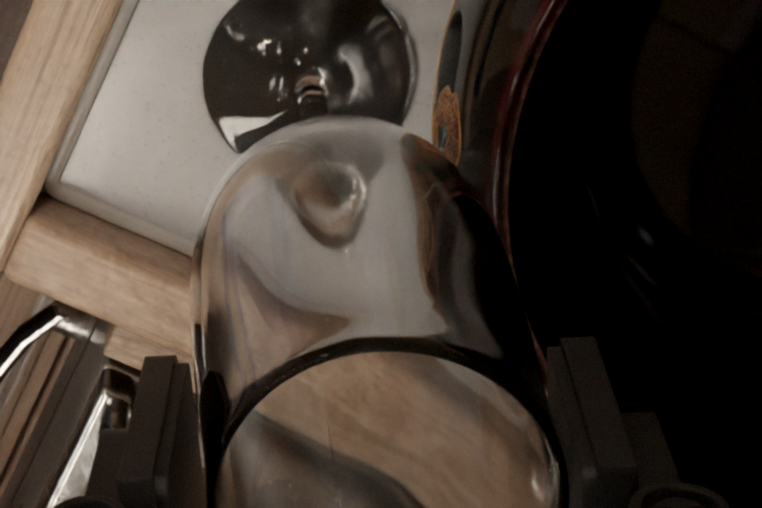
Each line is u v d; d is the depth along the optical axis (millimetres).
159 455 227
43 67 413
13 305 1051
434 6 414
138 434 231
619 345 387
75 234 431
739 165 405
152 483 220
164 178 441
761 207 404
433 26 416
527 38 298
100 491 233
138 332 438
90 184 444
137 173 441
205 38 425
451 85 324
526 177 390
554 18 295
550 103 394
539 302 379
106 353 483
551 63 391
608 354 383
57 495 518
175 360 253
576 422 219
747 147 404
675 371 387
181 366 251
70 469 513
